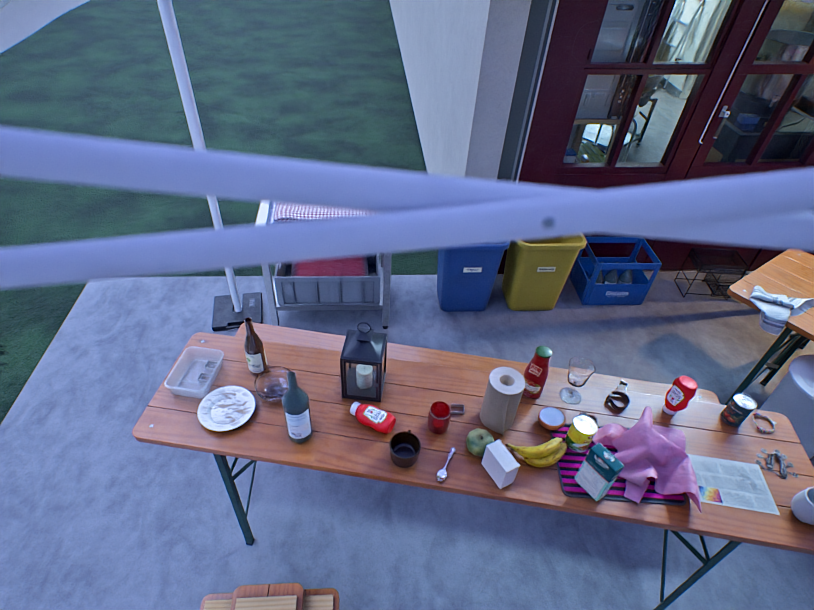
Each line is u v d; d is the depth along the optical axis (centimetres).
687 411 179.6
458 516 229.2
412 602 203.0
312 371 188.6
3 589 203.6
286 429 169.7
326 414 174.6
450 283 311.1
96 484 236.5
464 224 47.8
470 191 47.6
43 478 238.2
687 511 152.5
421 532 223.5
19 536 218.7
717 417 178.0
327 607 183.3
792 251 253.2
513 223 48.0
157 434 167.2
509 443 166.0
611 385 226.4
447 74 360.9
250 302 325.5
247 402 175.4
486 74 267.3
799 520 151.6
